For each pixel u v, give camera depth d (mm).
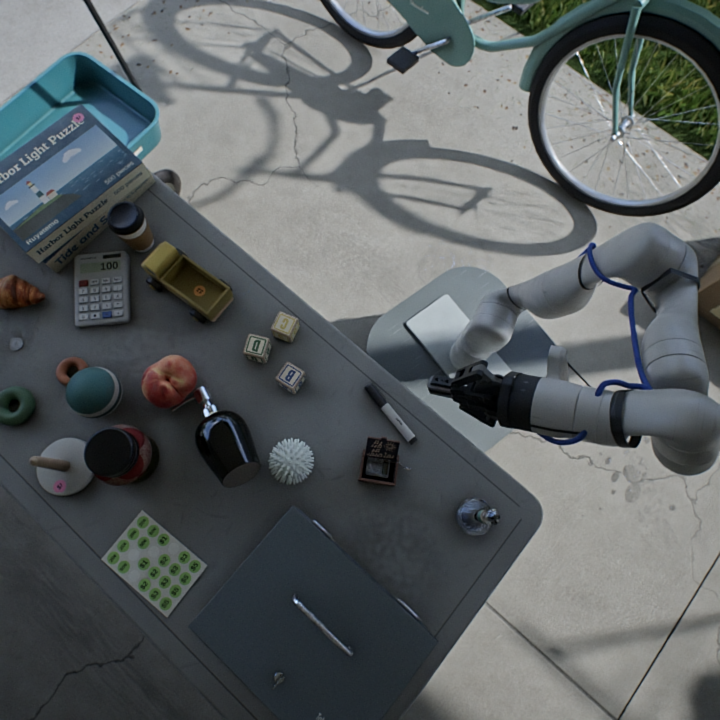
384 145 2039
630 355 1838
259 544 846
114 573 911
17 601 1562
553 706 1535
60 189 1010
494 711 1526
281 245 1908
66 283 1054
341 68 2133
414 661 808
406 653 810
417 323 1514
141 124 1736
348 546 936
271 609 821
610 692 1550
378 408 1006
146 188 1112
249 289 1063
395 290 1875
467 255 1922
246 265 1078
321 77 2117
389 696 794
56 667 1519
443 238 1938
